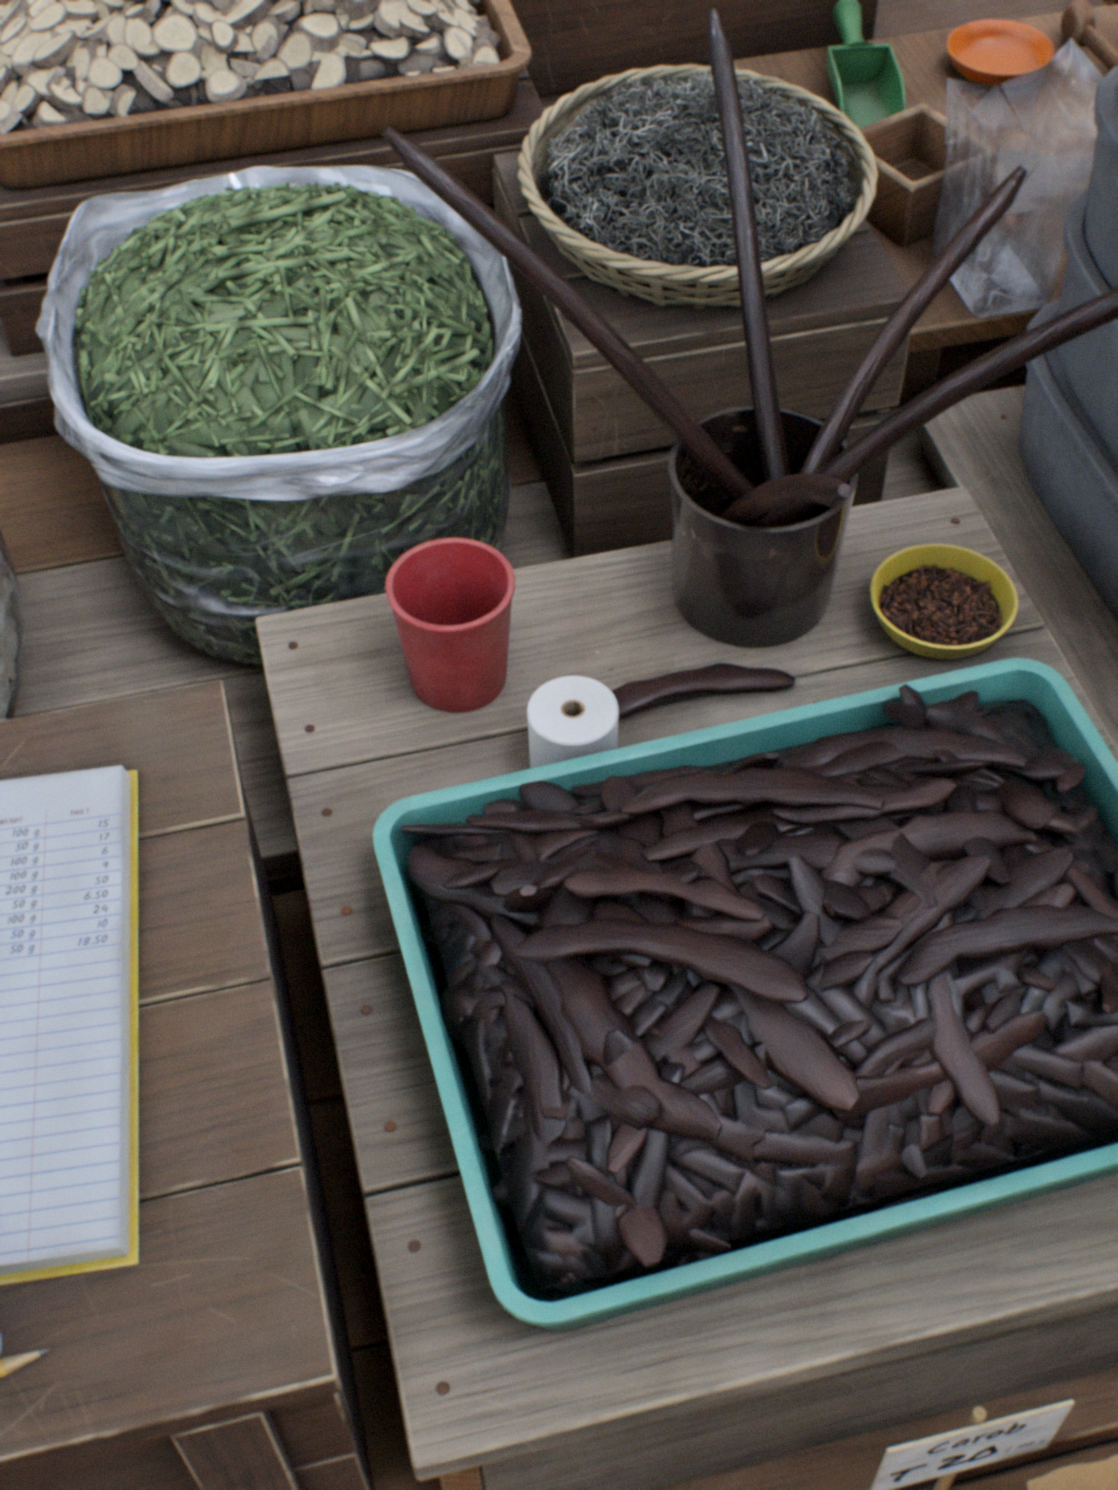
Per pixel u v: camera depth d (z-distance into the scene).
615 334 0.985
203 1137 0.787
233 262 1.079
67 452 1.385
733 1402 0.838
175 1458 0.772
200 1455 0.749
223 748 0.930
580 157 1.186
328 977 0.933
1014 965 0.818
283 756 1.030
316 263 1.081
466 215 0.944
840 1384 0.858
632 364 0.992
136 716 0.946
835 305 1.173
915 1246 0.833
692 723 1.041
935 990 0.810
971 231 0.996
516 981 0.853
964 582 1.094
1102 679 1.161
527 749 1.030
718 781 0.868
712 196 1.149
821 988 0.808
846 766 0.898
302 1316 0.734
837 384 1.217
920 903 0.820
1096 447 1.165
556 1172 0.795
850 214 1.159
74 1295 0.741
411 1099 0.886
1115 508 1.140
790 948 0.810
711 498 1.103
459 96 1.301
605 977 0.830
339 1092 1.068
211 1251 0.752
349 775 1.020
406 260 1.119
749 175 1.020
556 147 1.216
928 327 1.333
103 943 0.840
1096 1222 0.839
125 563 1.305
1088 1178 0.839
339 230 1.110
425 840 0.930
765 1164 0.791
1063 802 0.925
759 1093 0.793
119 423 1.081
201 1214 0.763
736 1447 0.895
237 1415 0.722
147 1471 0.776
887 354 1.009
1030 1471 0.939
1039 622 1.089
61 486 1.360
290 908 1.154
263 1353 0.724
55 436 1.398
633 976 0.825
